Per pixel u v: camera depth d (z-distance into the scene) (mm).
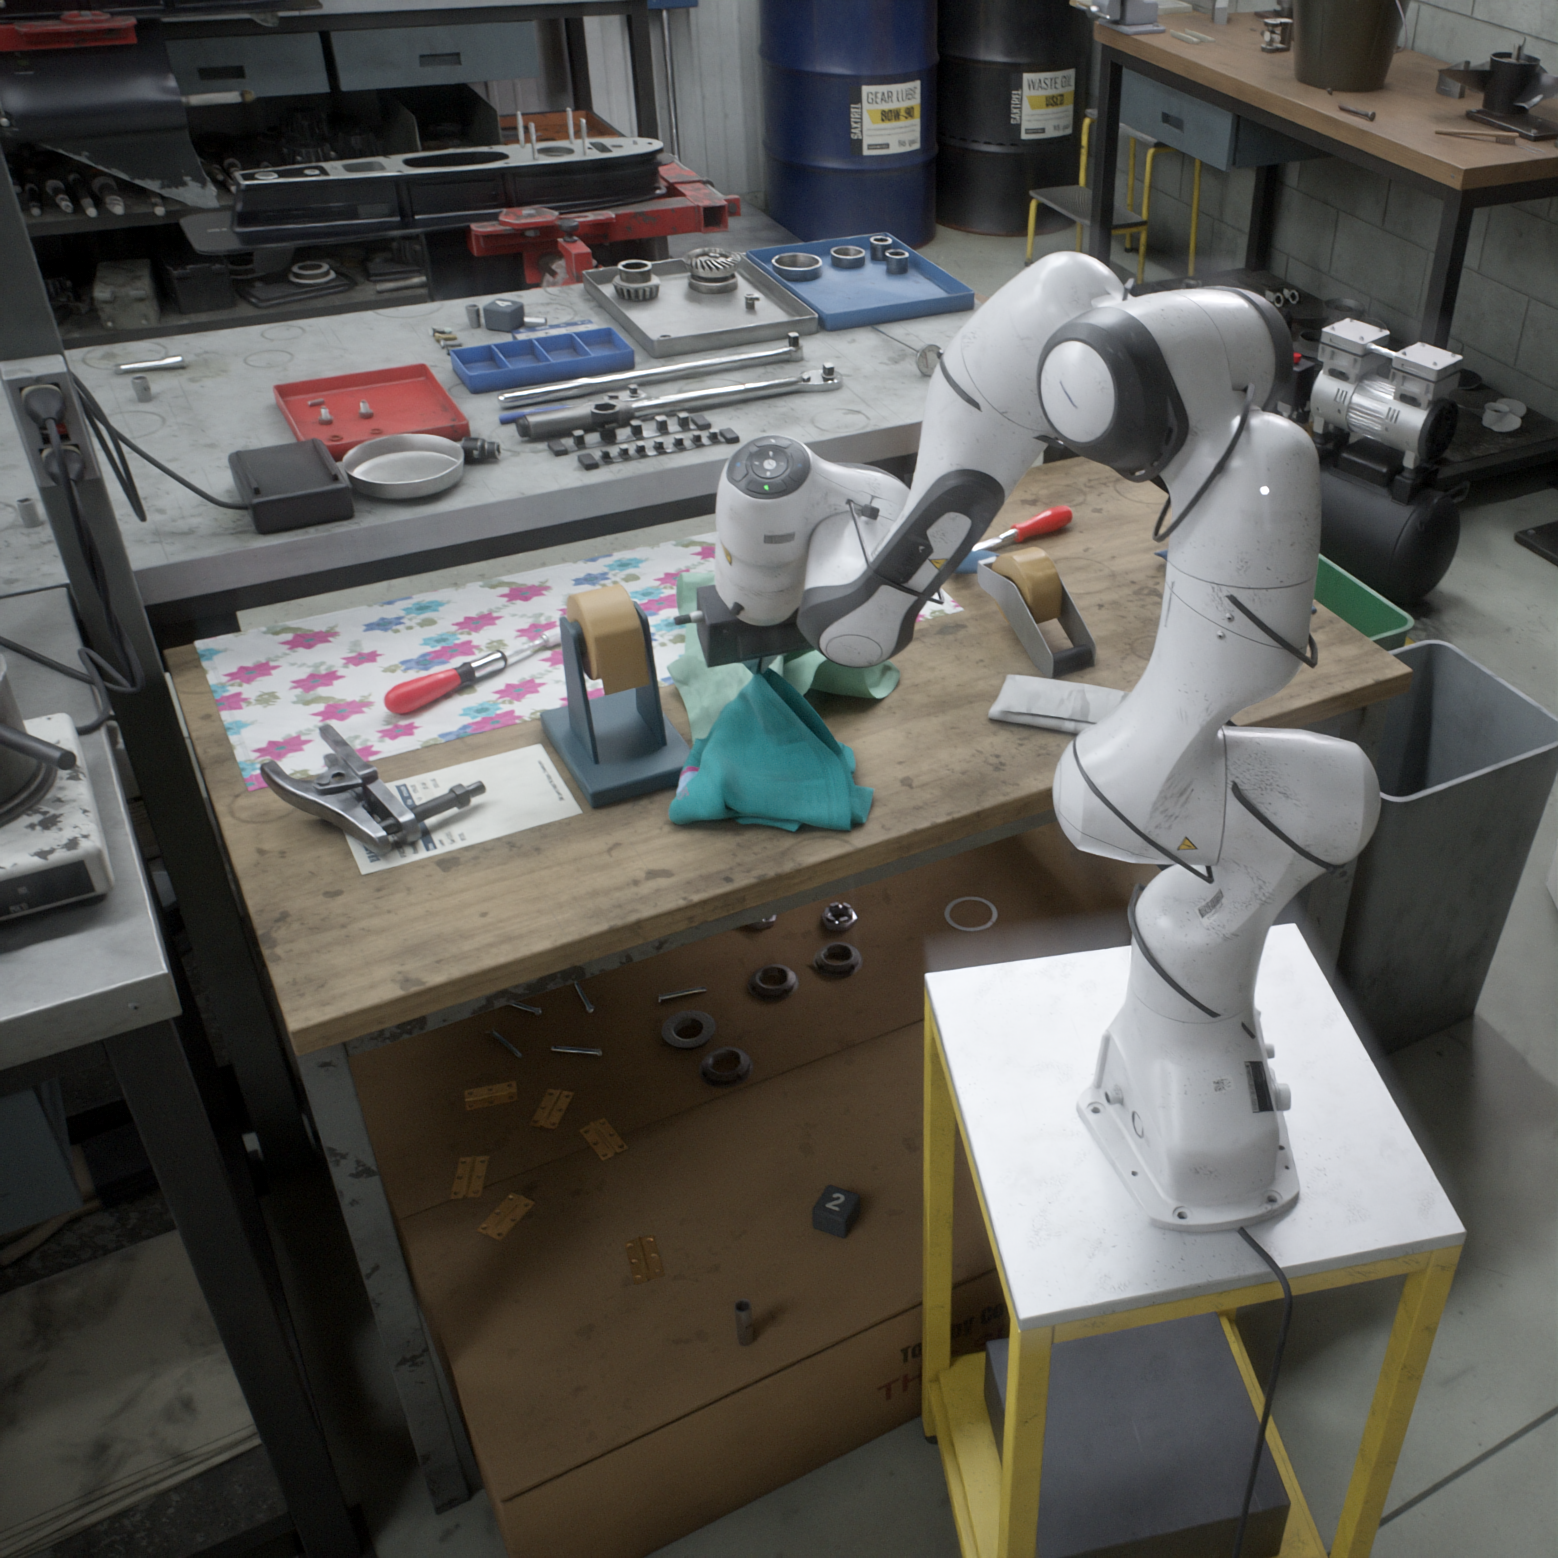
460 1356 1800
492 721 1798
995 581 1989
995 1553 1743
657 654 1931
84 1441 1774
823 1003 2284
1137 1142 1404
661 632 1972
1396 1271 1380
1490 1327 2197
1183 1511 1688
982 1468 1821
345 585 1984
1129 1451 1739
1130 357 1091
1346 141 3831
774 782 1697
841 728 1833
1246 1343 2151
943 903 2475
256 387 2227
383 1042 1507
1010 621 1986
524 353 2359
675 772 1716
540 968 1518
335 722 1777
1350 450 3665
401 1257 1652
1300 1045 1539
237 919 2027
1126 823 1233
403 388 2249
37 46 3614
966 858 2567
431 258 2754
